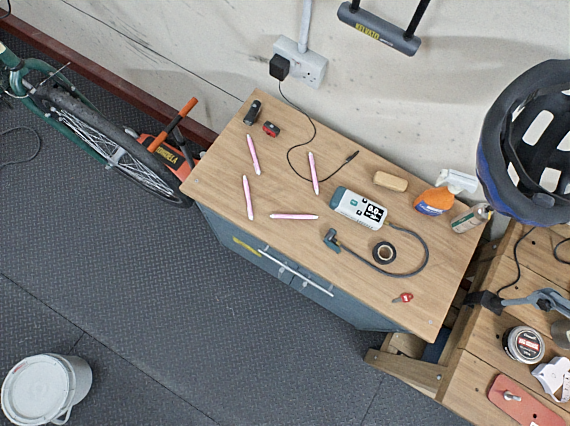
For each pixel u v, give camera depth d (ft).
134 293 5.672
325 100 3.590
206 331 5.571
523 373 2.854
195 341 5.518
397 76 2.825
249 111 3.471
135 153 3.487
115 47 5.206
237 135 3.509
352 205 3.211
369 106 3.308
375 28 2.241
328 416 5.320
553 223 1.716
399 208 3.385
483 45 2.232
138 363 5.375
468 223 3.098
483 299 2.992
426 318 3.097
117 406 5.187
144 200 6.135
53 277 5.667
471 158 3.156
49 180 6.136
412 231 3.325
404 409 5.410
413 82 2.788
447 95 2.716
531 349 2.783
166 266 5.828
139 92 6.046
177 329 5.553
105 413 5.151
